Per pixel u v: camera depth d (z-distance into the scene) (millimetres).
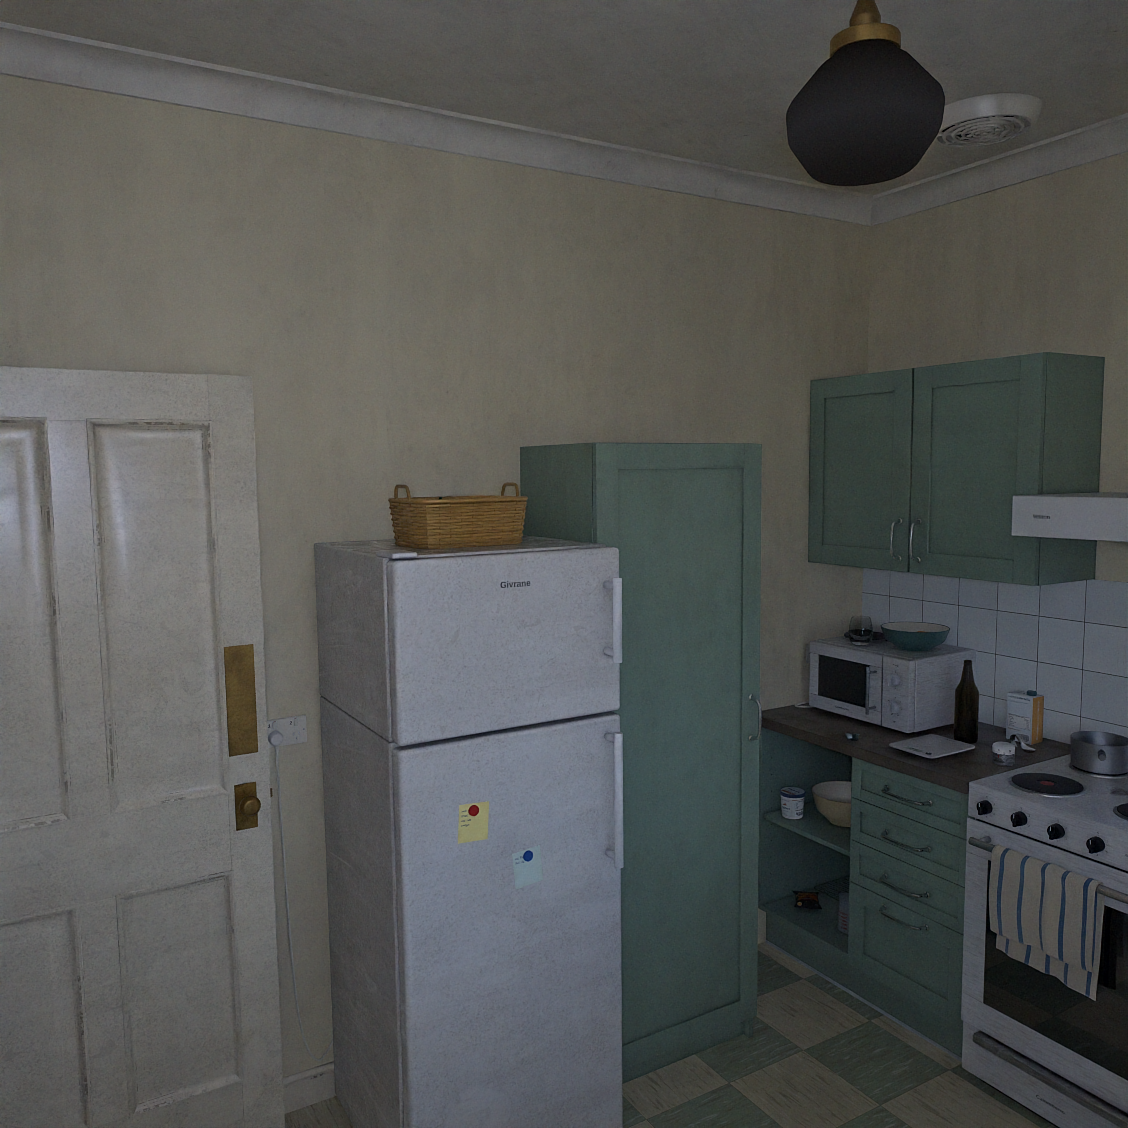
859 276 3578
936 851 2824
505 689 2184
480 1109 2239
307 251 2521
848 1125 2589
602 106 2580
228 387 2293
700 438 3250
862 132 1514
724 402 3291
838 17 2087
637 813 2678
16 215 2178
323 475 2591
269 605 2544
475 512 2324
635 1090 2746
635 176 3016
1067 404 2778
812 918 3430
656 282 3105
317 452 2577
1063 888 2367
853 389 3309
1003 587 3189
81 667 2177
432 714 2094
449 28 2116
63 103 2208
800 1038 2987
